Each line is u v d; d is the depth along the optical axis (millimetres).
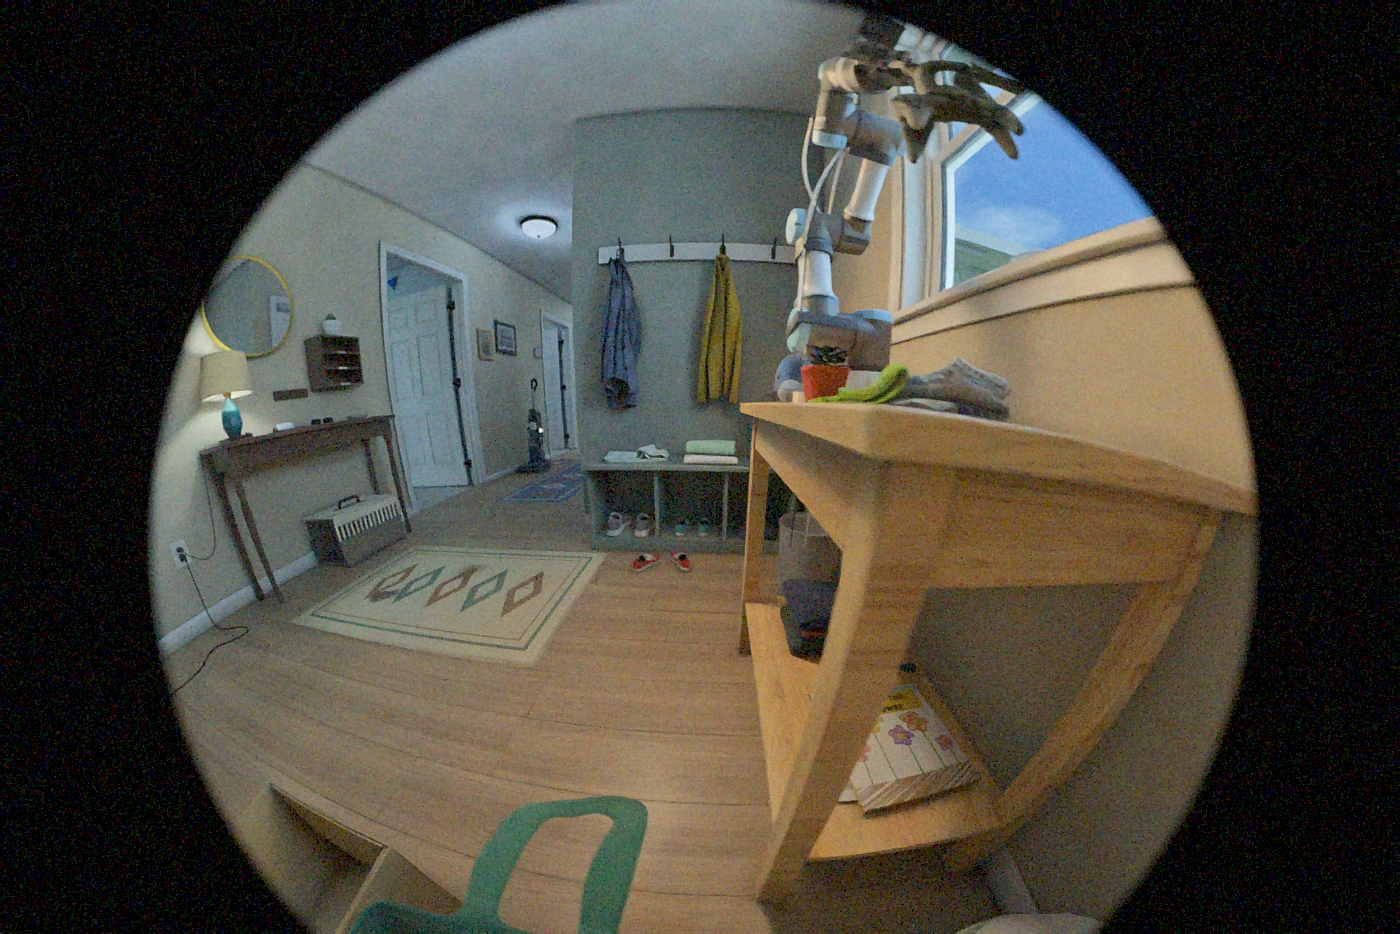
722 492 1983
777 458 539
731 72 942
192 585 780
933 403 277
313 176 893
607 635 1151
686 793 649
